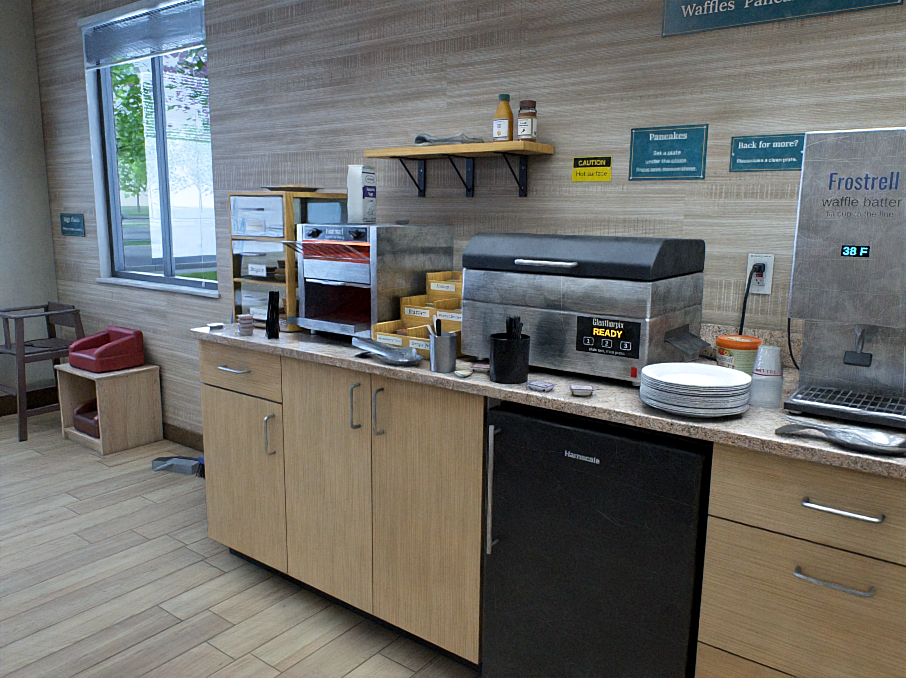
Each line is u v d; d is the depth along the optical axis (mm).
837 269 1452
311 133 3097
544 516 1751
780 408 1603
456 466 1918
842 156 1420
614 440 1608
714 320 2161
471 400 1857
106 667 2099
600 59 2265
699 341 1888
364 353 2142
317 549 2325
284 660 2141
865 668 1368
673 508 1545
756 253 2062
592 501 1664
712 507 1506
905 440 1332
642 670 1645
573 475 1685
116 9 3820
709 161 2106
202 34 3460
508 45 2457
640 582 1617
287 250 2439
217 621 2338
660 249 1704
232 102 3390
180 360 3966
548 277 1848
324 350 2195
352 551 2222
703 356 2142
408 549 2072
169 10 3732
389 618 2161
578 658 1748
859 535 1342
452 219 2702
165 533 2962
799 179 1968
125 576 2615
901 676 1332
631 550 1620
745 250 2079
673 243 1768
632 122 2230
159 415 4112
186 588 2538
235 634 2268
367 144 2910
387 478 2084
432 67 2662
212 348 2527
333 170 3047
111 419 3883
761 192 2032
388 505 2097
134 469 3676
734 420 1506
